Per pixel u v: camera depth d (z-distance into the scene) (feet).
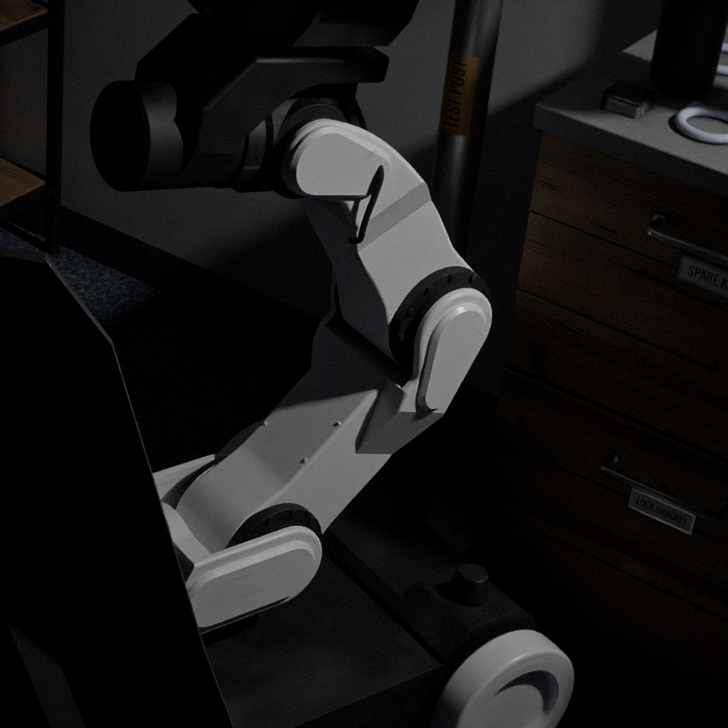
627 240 7.759
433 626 8.114
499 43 9.380
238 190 7.002
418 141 9.889
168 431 10.206
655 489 8.028
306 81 6.767
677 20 7.671
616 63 8.073
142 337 10.937
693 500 8.089
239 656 7.964
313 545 7.896
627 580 8.460
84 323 3.571
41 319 3.594
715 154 7.443
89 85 11.041
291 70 6.703
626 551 8.398
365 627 8.185
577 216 7.848
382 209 7.232
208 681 3.974
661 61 7.794
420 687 8.018
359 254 7.404
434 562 8.471
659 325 7.836
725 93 7.921
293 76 6.722
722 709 8.706
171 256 11.212
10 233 11.766
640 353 7.942
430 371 7.741
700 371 7.812
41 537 3.838
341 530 8.600
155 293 11.341
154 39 10.624
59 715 3.792
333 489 7.994
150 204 11.147
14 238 11.720
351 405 7.863
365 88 9.945
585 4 9.029
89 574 3.892
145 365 10.704
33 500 3.798
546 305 8.113
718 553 8.124
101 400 3.674
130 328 11.003
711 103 7.827
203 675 3.970
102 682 4.013
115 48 10.814
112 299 11.244
